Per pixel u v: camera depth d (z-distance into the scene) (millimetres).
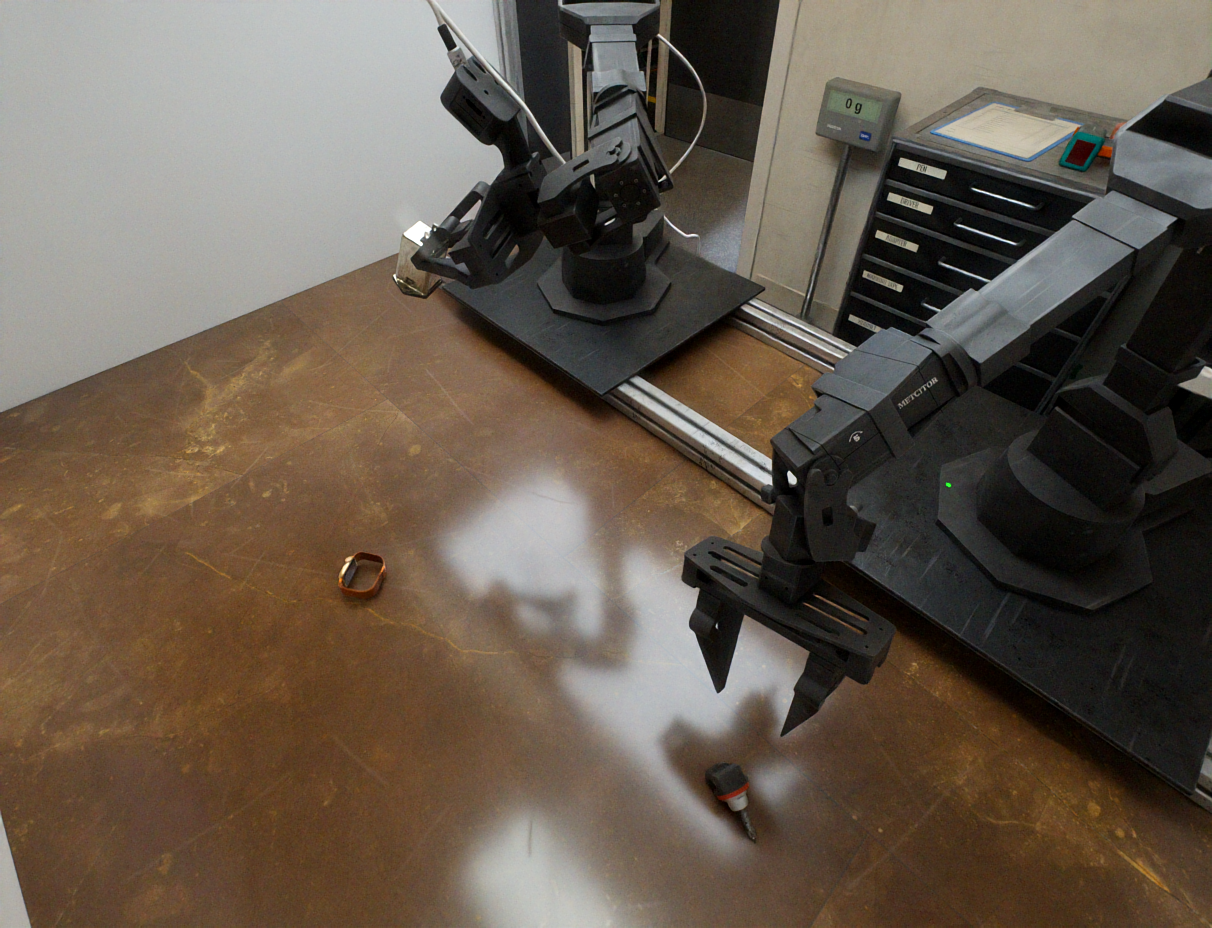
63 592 672
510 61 1120
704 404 887
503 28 1084
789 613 417
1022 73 1607
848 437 371
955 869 498
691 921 474
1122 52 1457
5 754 557
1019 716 582
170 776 545
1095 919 476
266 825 519
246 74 876
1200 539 667
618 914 477
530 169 475
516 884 490
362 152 1045
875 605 663
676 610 658
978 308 375
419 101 1070
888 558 649
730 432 847
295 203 1010
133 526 734
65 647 628
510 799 533
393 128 1061
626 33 583
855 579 685
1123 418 541
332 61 944
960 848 508
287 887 489
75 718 579
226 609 658
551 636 638
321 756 556
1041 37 1545
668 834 515
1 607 659
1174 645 582
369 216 1110
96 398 893
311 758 555
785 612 418
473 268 473
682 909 480
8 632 639
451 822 520
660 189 511
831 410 388
